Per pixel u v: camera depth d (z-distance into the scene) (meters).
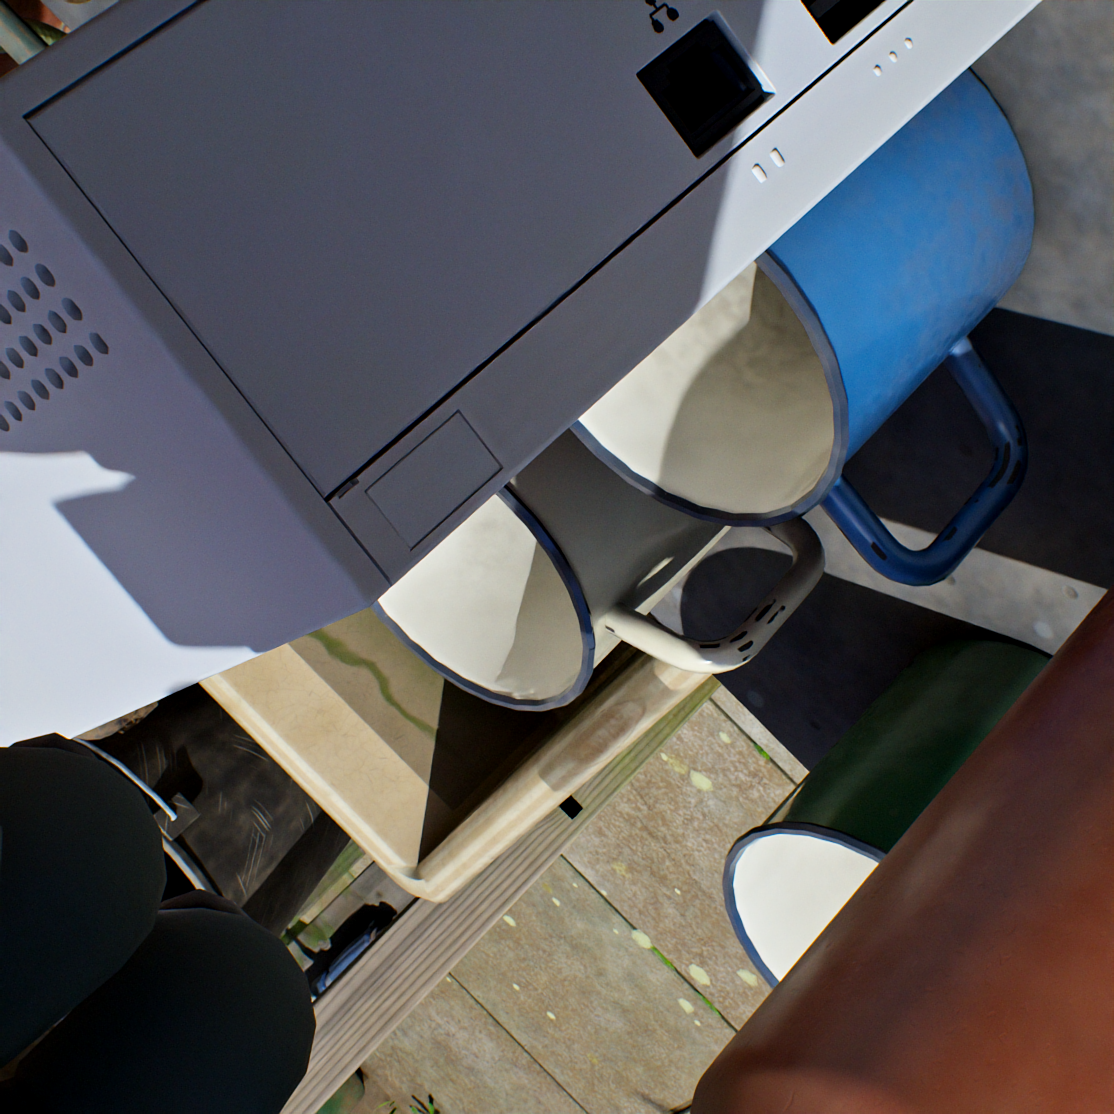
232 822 2.035
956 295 0.513
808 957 0.434
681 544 0.617
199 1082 0.165
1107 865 0.426
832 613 0.664
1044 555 0.597
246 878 2.038
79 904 0.149
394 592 0.651
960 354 0.546
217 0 0.250
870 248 0.490
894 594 0.642
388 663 1.985
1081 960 0.413
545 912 2.879
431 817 1.945
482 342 0.258
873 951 0.420
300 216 0.249
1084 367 0.552
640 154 0.274
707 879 2.605
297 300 0.247
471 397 0.255
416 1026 3.313
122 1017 0.165
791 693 0.698
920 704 0.613
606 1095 3.076
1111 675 0.460
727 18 0.286
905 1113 0.393
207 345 0.241
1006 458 0.544
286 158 0.250
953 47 0.304
